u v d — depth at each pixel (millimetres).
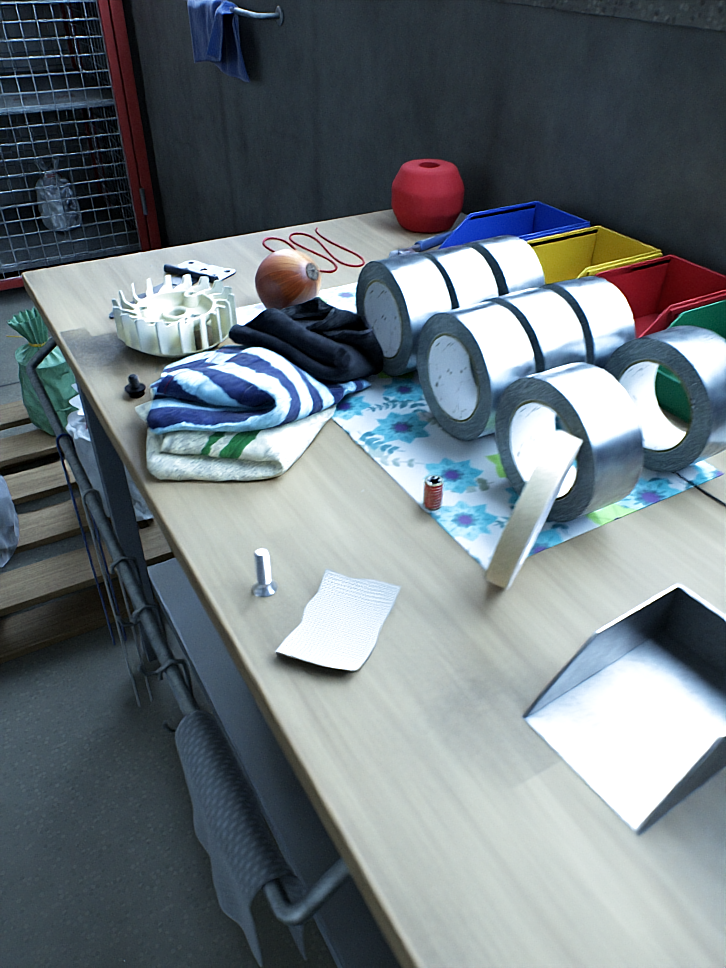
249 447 645
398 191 1144
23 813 1213
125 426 728
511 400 609
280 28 1654
